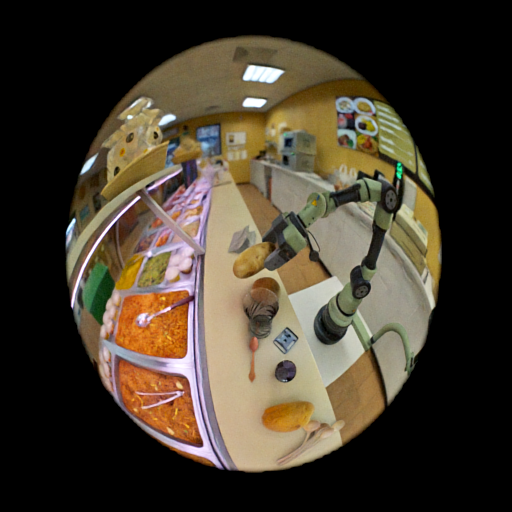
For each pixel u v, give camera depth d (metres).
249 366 0.273
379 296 0.705
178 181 4.125
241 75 1.005
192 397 0.232
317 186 1.378
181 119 2.591
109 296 0.615
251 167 4.436
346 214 1.057
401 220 0.435
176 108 1.663
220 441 0.096
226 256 0.579
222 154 4.063
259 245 0.357
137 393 0.149
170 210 1.319
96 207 1.632
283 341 0.320
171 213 1.242
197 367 0.260
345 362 0.351
